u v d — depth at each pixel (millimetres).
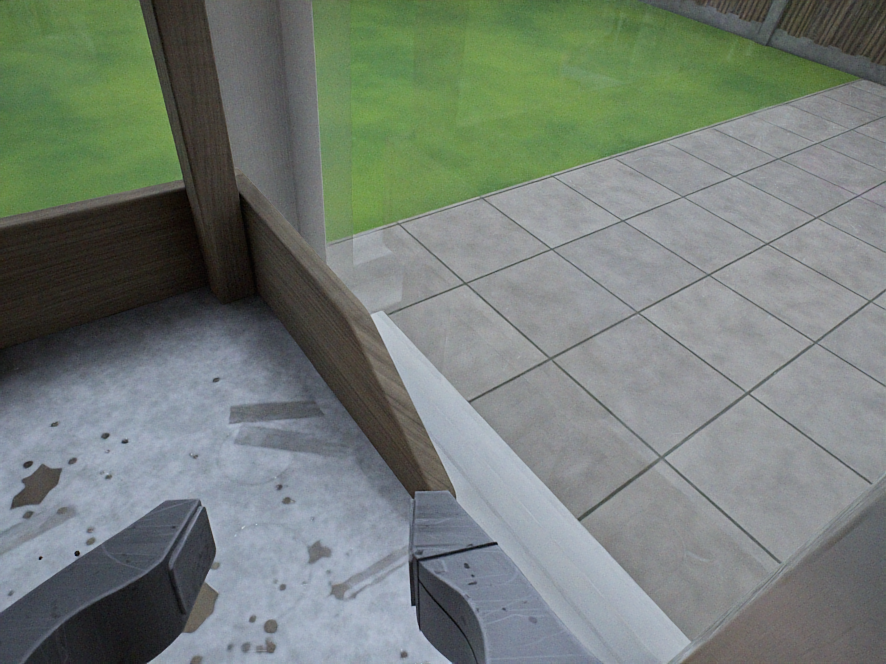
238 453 431
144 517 129
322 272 425
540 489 607
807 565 244
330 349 446
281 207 660
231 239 509
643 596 534
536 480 614
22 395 451
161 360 491
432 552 116
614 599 529
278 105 583
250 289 556
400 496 418
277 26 537
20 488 395
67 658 104
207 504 399
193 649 333
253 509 400
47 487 397
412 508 132
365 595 364
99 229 469
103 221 467
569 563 508
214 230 494
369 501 413
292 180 647
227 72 534
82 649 107
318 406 471
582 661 92
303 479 420
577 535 572
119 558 117
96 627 108
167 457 423
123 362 485
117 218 473
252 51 537
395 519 404
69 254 467
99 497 395
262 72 554
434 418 612
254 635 341
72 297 490
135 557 117
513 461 629
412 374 709
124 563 116
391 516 406
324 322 434
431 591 113
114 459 418
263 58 546
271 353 509
